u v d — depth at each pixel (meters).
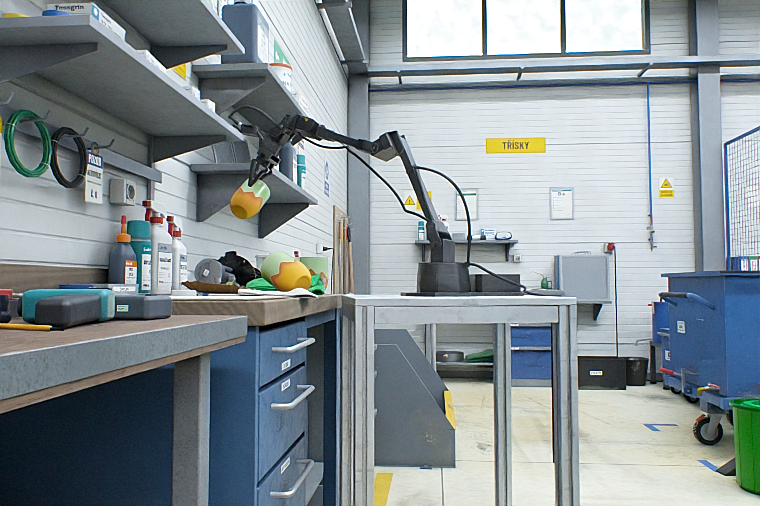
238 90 2.311
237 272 2.302
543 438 3.788
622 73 6.307
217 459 1.020
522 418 4.359
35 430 1.050
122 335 0.579
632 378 5.756
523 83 6.388
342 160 5.971
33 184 1.358
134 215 1.816
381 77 6.519
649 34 6.299
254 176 1.804
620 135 6.276
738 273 3.257
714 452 3.469
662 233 6.190
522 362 5.722
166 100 1.535
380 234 6.431
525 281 6.279
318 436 2.583
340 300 1.837
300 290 1.379
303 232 4.168
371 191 6.463
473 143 6.399
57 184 1.448
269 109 2.733
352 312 1.387
